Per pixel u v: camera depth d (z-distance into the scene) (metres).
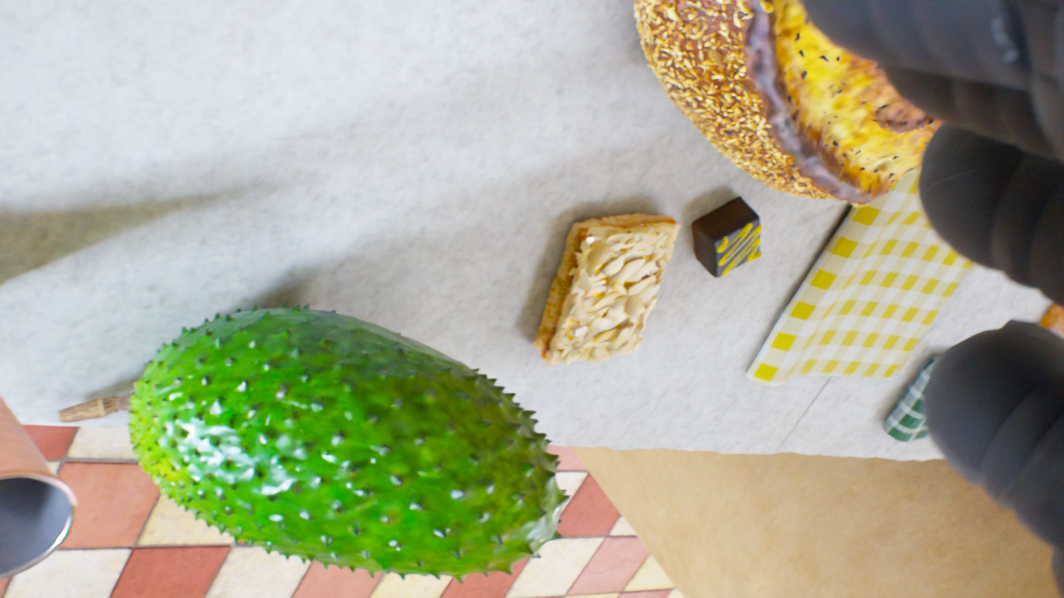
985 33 0.055
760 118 0.530
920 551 1.474
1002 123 0.076
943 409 0.099
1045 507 0.093
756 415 0.840
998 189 0.089
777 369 0.790
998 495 0.097
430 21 0.519
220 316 0.564
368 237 0.577
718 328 0.757
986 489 0.098
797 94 0.531
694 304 0.730
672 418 0.794
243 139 0.511
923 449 0.996
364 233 0.574
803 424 0.880
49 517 0.418
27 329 0.517
